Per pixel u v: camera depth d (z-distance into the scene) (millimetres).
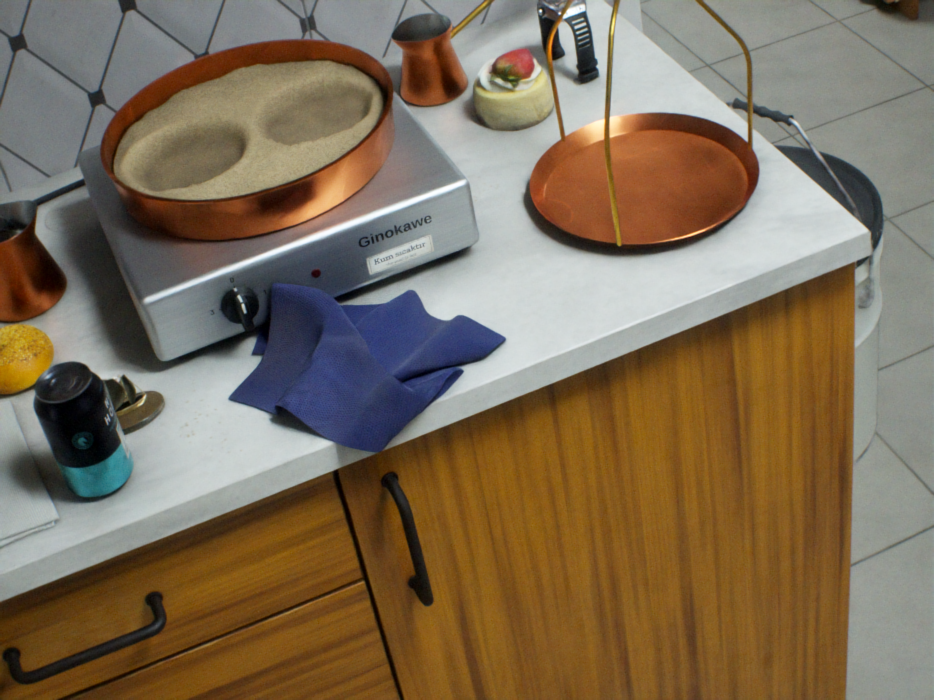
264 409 1304
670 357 1384
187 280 1319
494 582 1460
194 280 1319
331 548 1356
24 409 1356
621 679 1620
